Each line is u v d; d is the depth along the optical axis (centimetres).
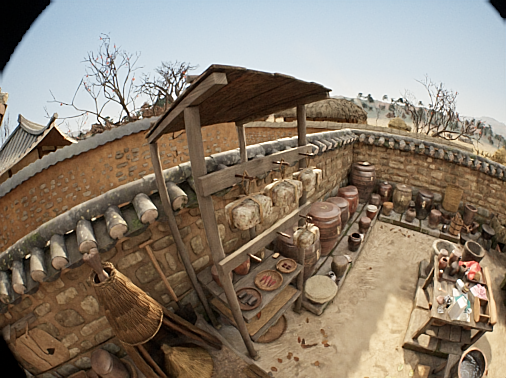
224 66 43.0
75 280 71.6
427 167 312.0
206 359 107.7
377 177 404.3
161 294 131.9
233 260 86.8
